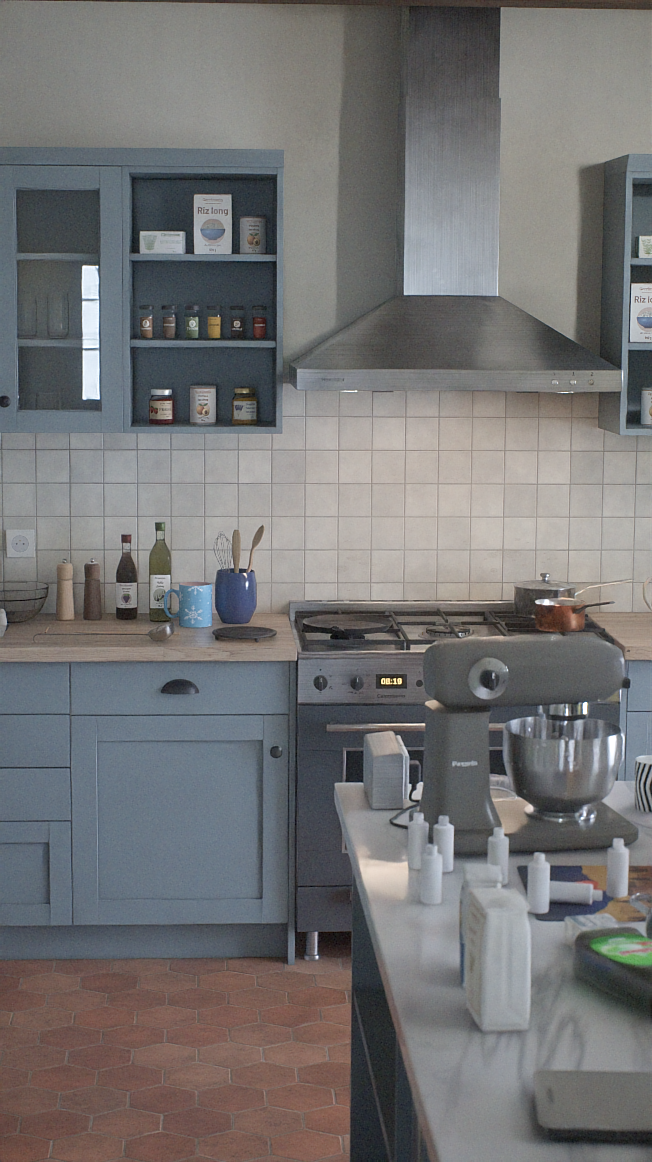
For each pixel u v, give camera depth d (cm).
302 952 587.2
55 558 614.6
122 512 613.8
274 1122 465.6
